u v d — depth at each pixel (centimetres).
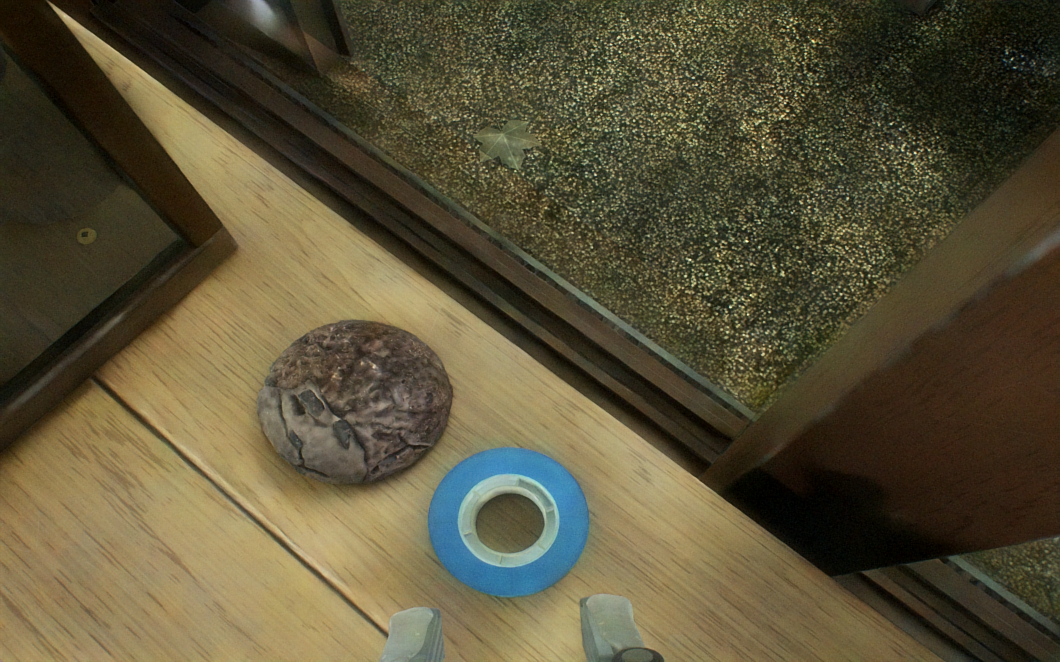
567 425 36.3
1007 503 27.8
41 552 35.1
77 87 26.7
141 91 42.7
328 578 34.5
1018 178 36.8
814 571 34.0
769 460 39.8
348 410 34.5
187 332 38.2
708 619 33.4
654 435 115.8
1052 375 21.0
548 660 33.1
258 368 37.5
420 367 35.5
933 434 27.4
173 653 33.6
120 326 36.6
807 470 37.6
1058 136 35.7
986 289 20.2
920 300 31.9
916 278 44.2
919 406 26.5
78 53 25.9
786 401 65.1
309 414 34.5
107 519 35.4
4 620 34.2
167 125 42.0
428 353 36.3
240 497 35.6
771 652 33.0
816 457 35.6
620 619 23.1
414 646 22.2
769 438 46.9
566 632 33.4
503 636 33.4
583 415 36.4
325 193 130.1
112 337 36.7
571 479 33.5
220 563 34.7
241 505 35.8
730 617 33.4
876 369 26.8
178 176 32.9
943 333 22.6
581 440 36.0
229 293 38.8
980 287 20.5
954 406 25.2
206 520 35.3
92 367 37.1
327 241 39.6
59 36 25.0
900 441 29.3
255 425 36.6
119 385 37.4
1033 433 23.6
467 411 36.6
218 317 38.4
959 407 25.0
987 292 20.2
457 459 35.9
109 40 141.1
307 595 34.2
